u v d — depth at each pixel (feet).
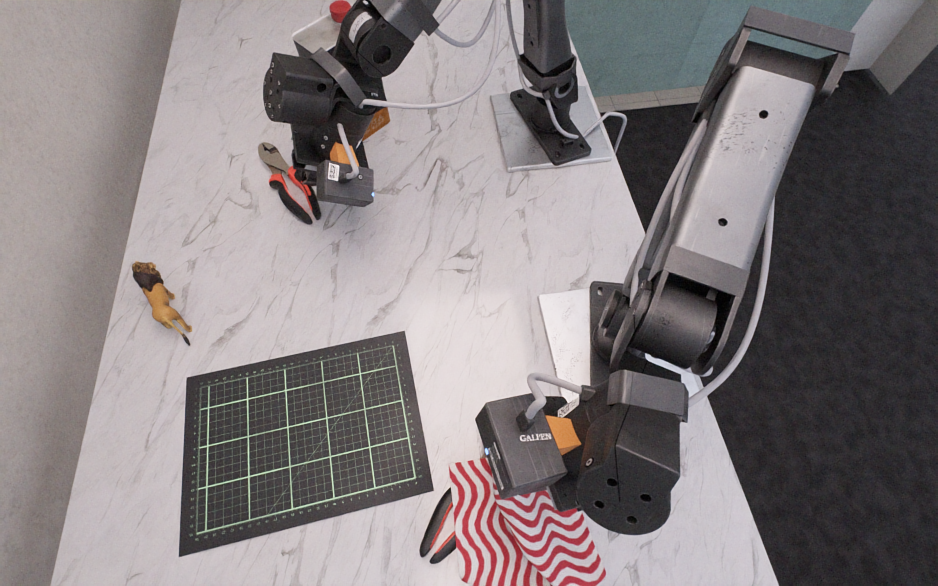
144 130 3.201
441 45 3.268
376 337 2.252
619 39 6.131
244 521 1.881
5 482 1.893
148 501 1.917
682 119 6.777
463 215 2.603
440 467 1.996
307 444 2.020
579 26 5.877
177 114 2.921
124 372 2.162
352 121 1.999
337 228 2.549
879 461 4.642
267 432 2.041
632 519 1.061
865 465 4.622
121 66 3.043
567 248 2.515
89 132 2.661
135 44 3.236
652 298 1.119
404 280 2.409
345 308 2.330
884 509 4.442
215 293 2.356
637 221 2.605
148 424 2.057
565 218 2.606
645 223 5.920
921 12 6.451
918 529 4.368
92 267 2.538
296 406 2.094
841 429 4.779
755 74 1.188
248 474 1.961
